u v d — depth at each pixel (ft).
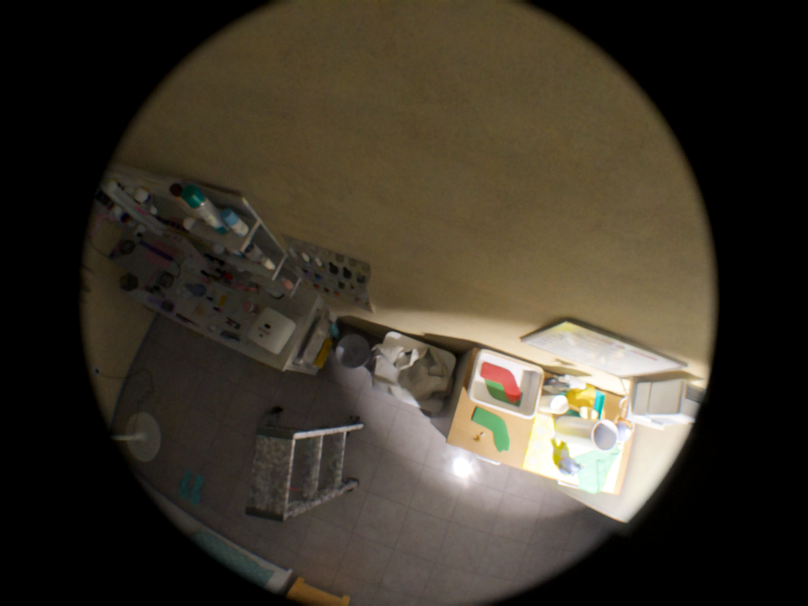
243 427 6.652
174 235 4.562
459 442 4.004
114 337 6.230
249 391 6.942
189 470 6.228
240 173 2.167
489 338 3.926
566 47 0.728
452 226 1.858
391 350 5.163
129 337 6.725
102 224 5.106
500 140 1.157
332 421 6.736
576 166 1.121
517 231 1.666
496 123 1.091
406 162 1.480
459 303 3.102
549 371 4.435
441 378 5.090
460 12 0.754
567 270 1.825
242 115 1.528
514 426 4.069
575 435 3.512
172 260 5.349
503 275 2.203
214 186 2.548
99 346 5.777
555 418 4.096
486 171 1.343
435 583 5.508
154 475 6.136
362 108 1.249
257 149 1.800
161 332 7.417
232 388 6.959
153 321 7.402
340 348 6.699
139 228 4.392
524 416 3.860
